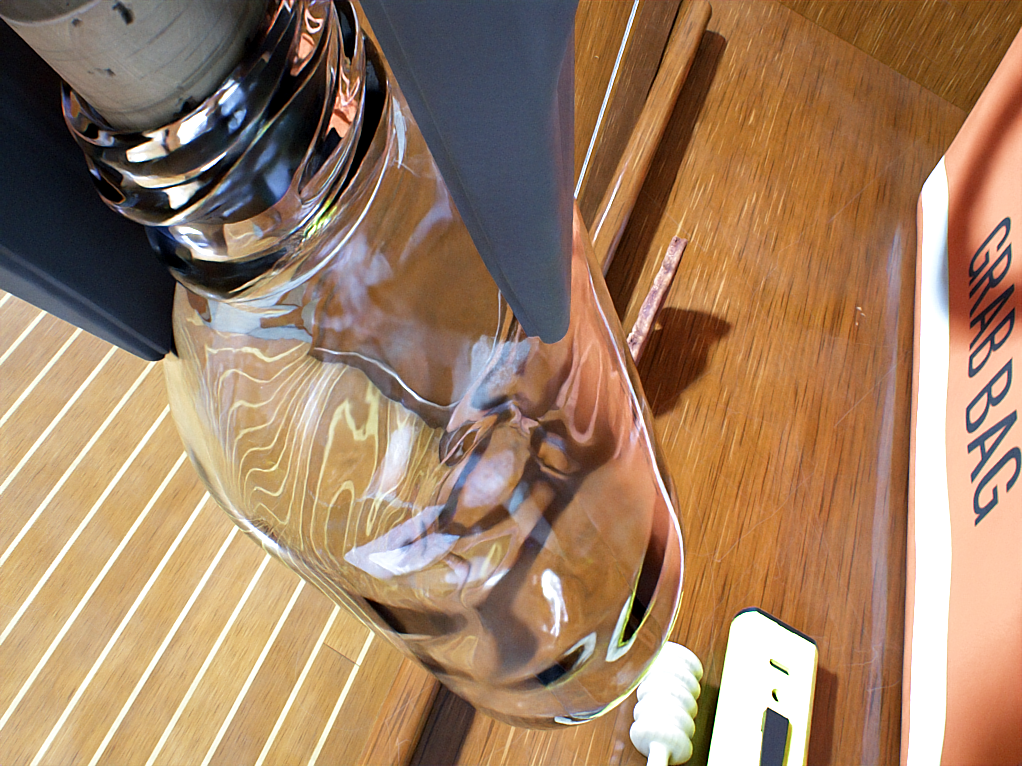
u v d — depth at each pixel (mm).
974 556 345
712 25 561
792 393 424
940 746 318
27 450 1305
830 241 487
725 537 373
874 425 427
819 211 497
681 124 504
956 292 435
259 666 1237
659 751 306
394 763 275
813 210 496
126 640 1211
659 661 316
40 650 1177
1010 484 339
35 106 67
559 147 53
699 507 378
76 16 52
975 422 372
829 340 448
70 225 70
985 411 368
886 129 553
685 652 317
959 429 383
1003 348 375
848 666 358
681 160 489
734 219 476
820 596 371
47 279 69
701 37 518
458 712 309
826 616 367
